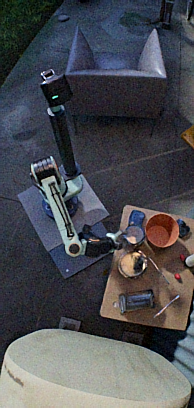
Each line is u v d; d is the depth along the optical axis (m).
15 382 0.401
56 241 1.183
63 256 1.845
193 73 2.550
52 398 0.366
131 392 0.396
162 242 1.065
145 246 1.066
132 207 1.133
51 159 0.672
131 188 2.041
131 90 1.666
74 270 1.804
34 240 1.910
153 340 1.463
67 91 0.608
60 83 0.594
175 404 0.372
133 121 2.290
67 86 0.605
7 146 2.242
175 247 1.058
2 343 1.615
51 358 0.527
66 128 0.820
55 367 0.468
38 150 2.208
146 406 0.356
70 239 0.673
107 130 2.260
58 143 0.880
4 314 1.701
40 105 2.411
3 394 0.408
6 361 0.459
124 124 2.280
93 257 0.693
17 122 2.343
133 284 1.009
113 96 1.734
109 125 2.280
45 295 1.754
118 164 2.125
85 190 1.274
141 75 1.552
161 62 1.605
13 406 0.375
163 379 0.505
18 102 2.446
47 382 0.384
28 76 2.596
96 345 0.800
